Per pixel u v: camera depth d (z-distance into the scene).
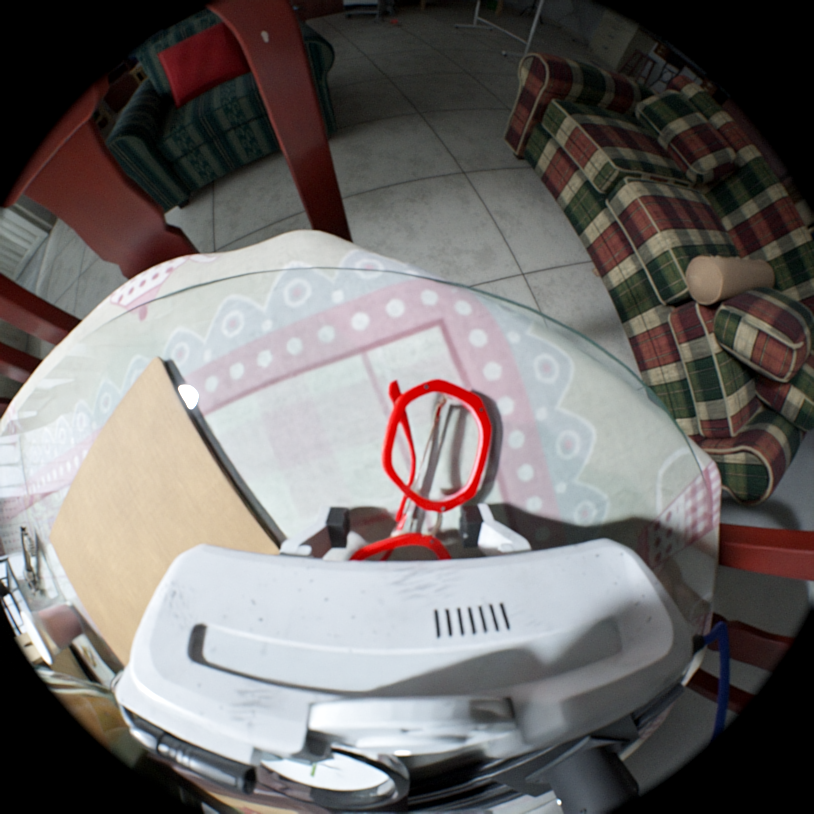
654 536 0.164
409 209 0.988
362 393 0.169
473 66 1.115
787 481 0.461
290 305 0.172
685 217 0.541
